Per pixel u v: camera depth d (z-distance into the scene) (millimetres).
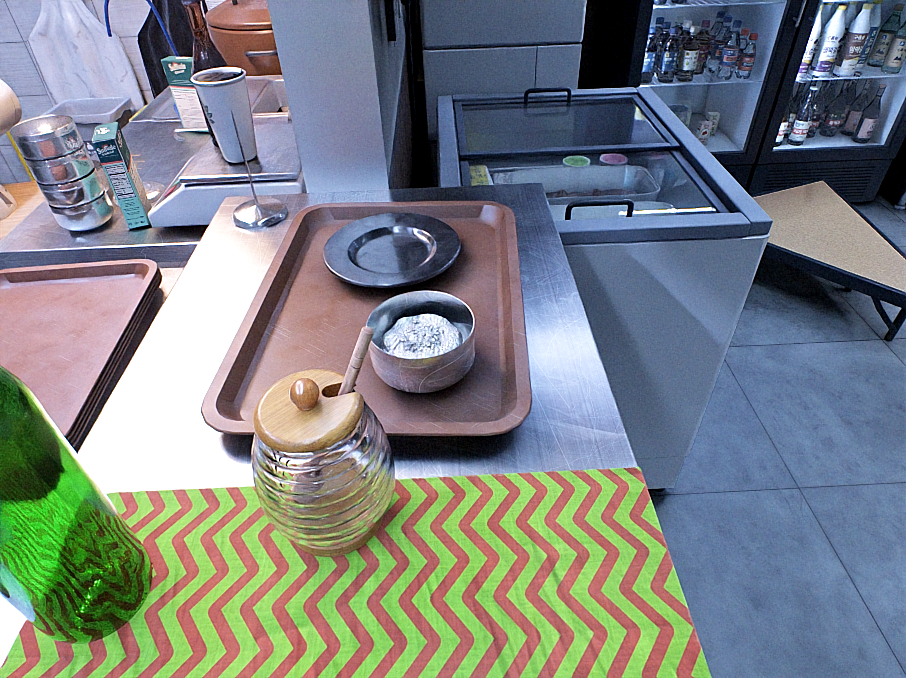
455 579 410
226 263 739
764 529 1524
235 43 1889
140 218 1114
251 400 550
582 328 620
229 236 792
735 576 1429
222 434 521
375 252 726
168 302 678
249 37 1865
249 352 588
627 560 417
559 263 717
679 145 1343
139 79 2918
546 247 746
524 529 439
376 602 400
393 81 1101
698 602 1383
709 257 1092
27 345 827
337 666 369
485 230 779
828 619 1343
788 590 1398
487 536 435
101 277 952
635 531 435
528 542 431
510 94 1633
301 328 631
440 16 1546
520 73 1648
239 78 987
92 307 893
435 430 489
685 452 1476
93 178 1086
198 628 389
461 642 378
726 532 1520
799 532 1514
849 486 1616
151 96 2974
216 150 1128
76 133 1041
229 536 442
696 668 361
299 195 880
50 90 2876
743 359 2022
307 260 735
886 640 1304
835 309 2219
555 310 645
